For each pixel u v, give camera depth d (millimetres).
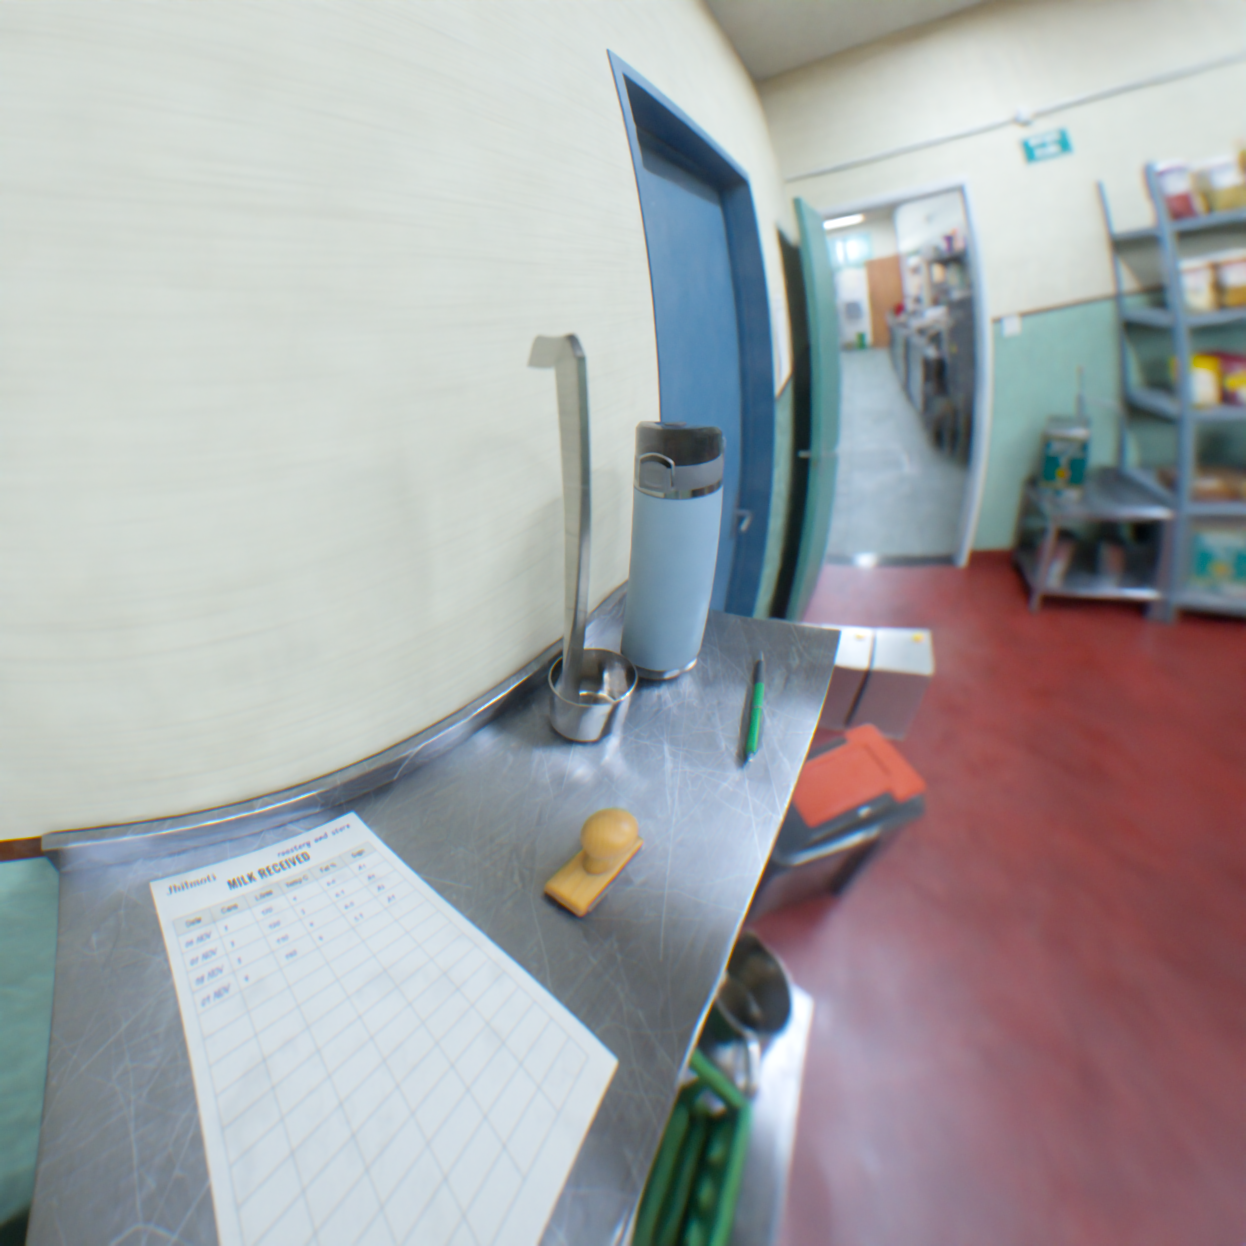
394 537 244
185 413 191
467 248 324
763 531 936
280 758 157
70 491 149
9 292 151
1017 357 722
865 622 836
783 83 1945
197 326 204
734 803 81
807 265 1258
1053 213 572
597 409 395
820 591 1225
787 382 1224
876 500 1710
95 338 173
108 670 128
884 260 6066
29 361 151
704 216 1042
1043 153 601
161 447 181
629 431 429
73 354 165
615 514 394
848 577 1198
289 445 220
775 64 1874
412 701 220
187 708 143
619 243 474
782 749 104
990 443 767
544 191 397
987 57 819
